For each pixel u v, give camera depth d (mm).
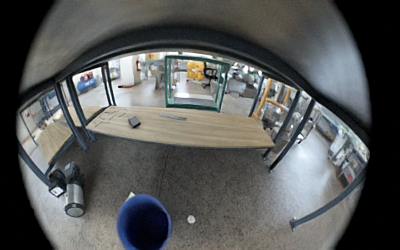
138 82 3055
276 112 907
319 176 457
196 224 403
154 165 702
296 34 61
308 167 642
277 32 96
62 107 296
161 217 407
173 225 384
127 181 536
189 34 214
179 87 2718
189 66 3304
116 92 2185
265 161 811
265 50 217
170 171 685
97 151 639
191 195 555
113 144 771
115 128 662
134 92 2158
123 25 133
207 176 684
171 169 701
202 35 216
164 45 345
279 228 277
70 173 231
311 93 263
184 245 296
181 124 824
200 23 181
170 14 135
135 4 74
